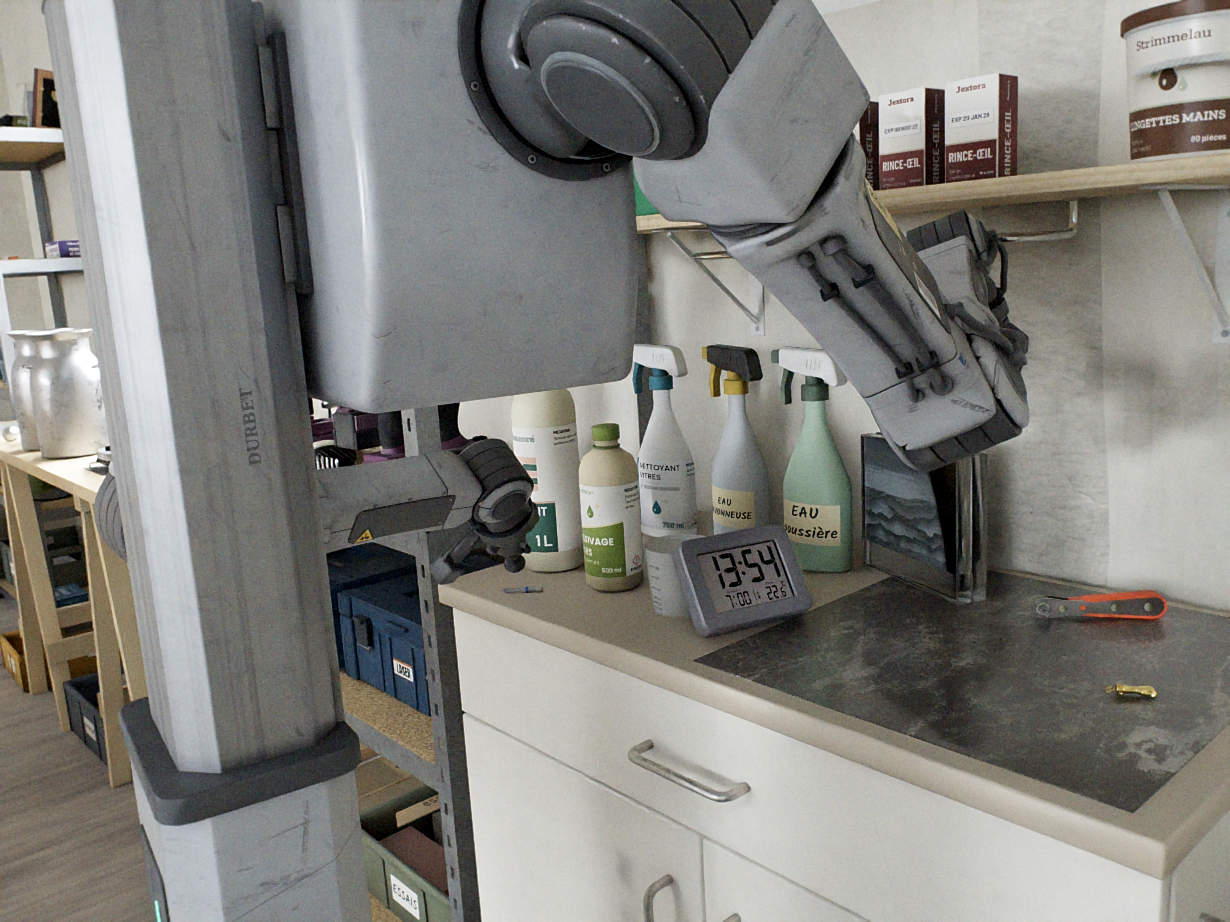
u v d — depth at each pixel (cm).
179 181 51.7
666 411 141.7
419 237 50.6
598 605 117.3
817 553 123.7
